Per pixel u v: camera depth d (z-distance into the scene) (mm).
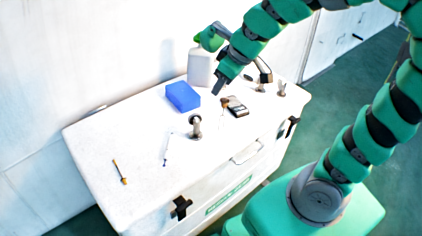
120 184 690
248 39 490
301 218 570
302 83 2392
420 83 295
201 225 1076
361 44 3772
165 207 730
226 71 549
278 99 1091
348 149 451
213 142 860
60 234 1038
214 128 913
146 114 932
